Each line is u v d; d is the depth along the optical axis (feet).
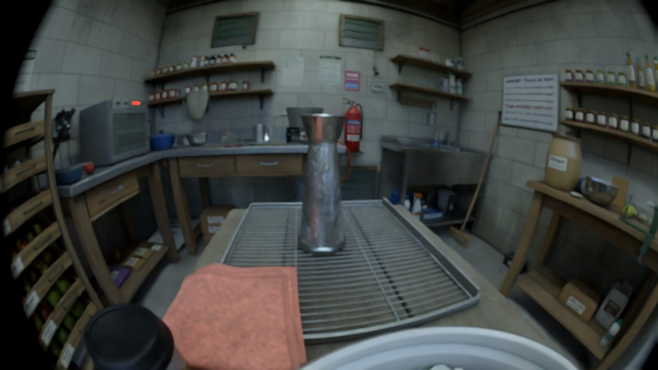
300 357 0.469
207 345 0.416
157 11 3.595
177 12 4.312
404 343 0.326
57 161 1.307
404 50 6.550
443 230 7.357
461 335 0.313
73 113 1.538
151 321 0.219
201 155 4.392
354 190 7.546
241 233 1.232
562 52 2.816
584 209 1.948
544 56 3.451
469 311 0.685
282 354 0.460
